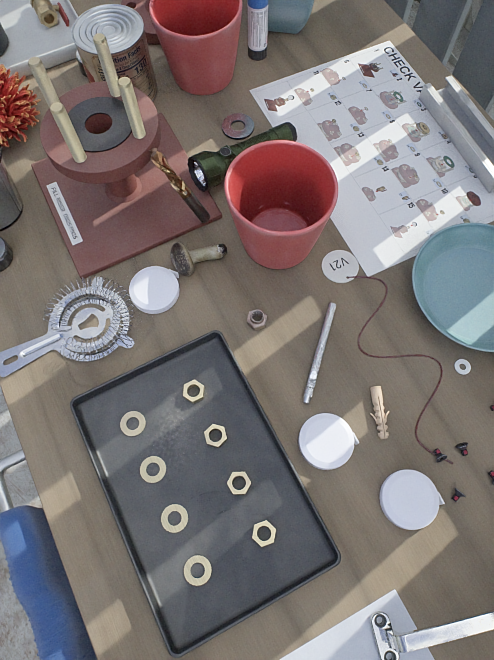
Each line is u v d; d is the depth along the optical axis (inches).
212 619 16.43
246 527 17.47
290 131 22.76
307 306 20.71
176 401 19.11
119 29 21.92
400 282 21.10
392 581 16.97
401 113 24.45
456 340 19.09
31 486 48.33
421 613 16.60
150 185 22.57
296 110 24.53
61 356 19.35
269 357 19.91
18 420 19.02
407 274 21.24
